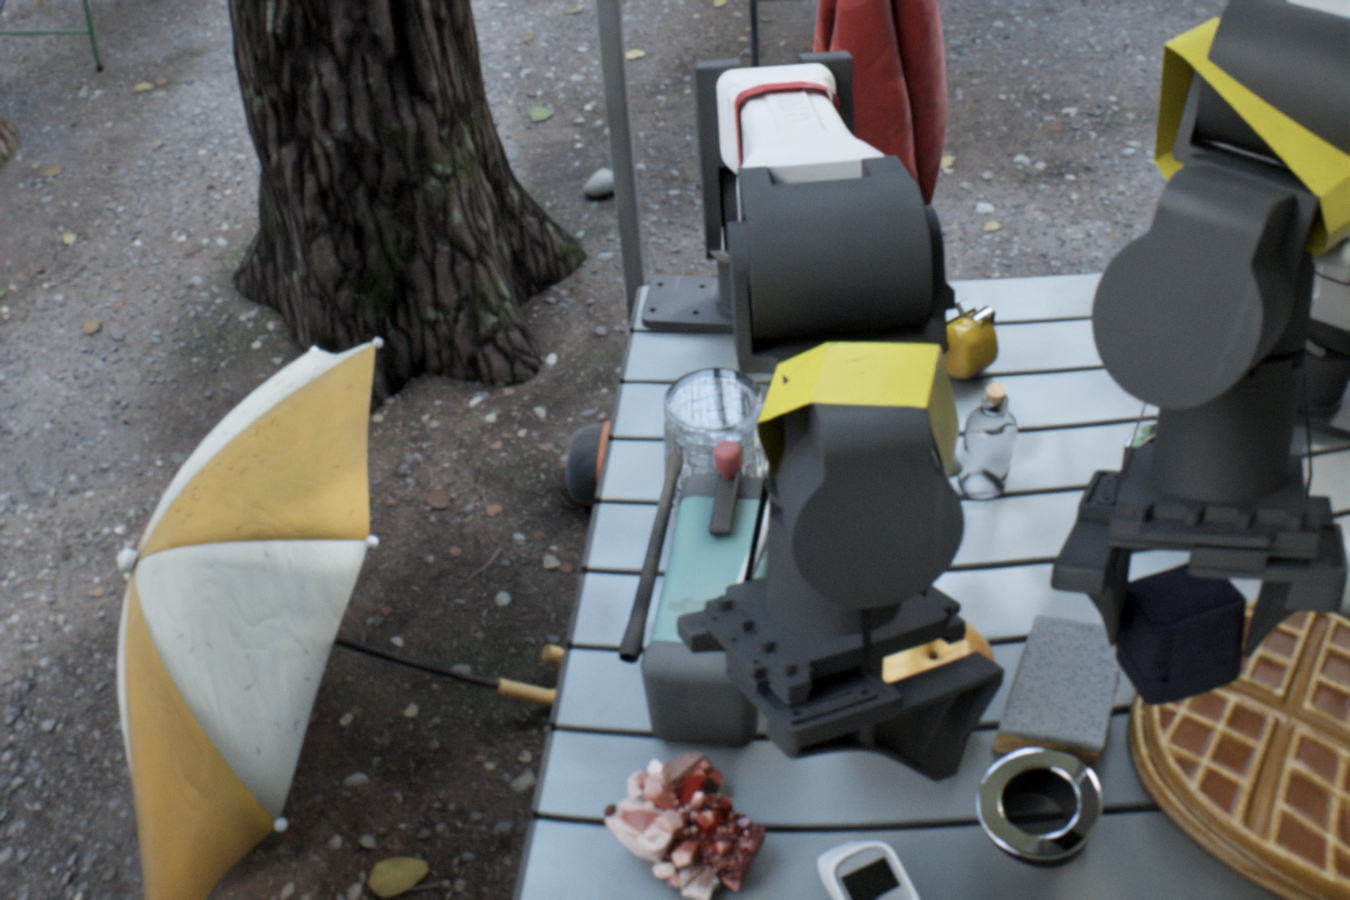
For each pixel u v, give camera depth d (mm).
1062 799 474
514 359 1935
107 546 1492
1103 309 309
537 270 2187
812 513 315
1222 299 283
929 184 1317
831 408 331
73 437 1743
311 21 1720
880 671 454
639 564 704
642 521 744
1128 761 498
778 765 535
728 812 479
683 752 550
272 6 1707
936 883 446
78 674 1238
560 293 2188
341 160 1793
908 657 537
